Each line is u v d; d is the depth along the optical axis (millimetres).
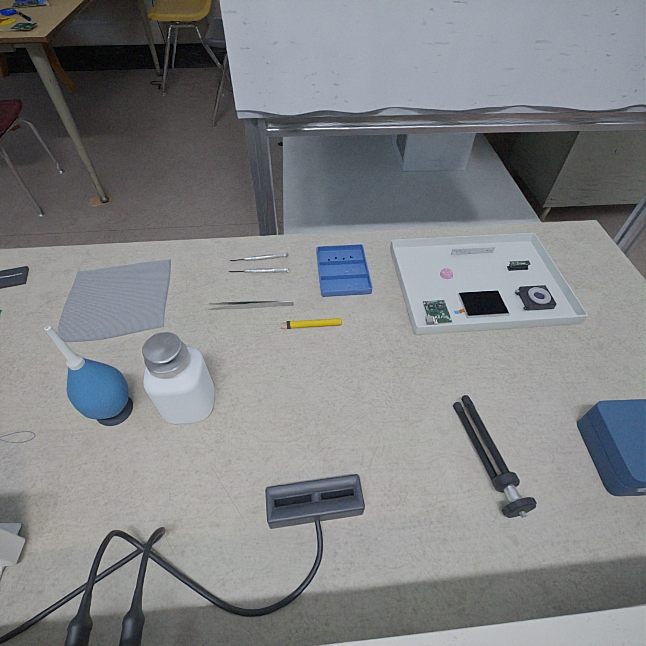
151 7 2846
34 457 442
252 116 820
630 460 401
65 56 3007
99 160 2271
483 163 1850
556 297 601
